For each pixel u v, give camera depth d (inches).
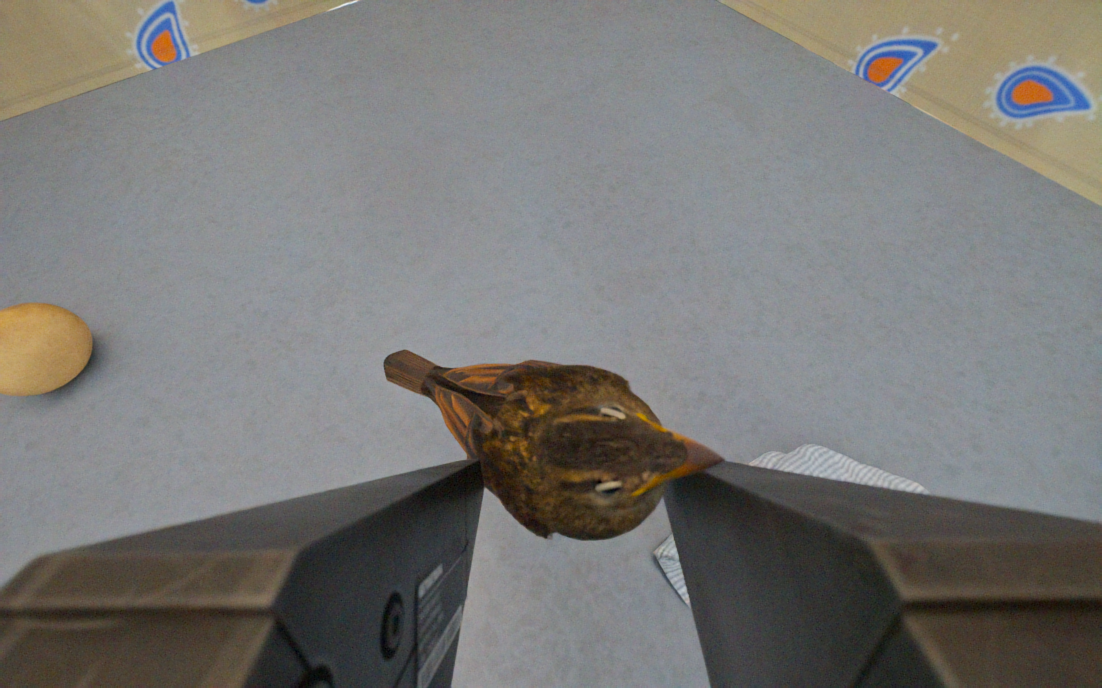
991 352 10.58
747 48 16.65
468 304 11.50
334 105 15.49
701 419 9.94
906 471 9.33
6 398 10.49
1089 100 11.89
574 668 7.85
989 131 13.76
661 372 10.50
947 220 12.53
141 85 16.25
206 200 13.43
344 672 2.00
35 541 9.00
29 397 10.49
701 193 13.19
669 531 8.87
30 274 12.22
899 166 13.57
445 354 10.83
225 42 17.36
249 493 9.36
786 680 2.25
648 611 8.23
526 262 12.10
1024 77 12.61
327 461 9.65
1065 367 10.37
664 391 10.27
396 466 9.57
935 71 14.05
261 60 16.86
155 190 13.67
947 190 13.07
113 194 13.63
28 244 12.74
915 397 10.09
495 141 14.45
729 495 2.97
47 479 9.58
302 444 9.84
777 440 9.69
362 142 14.55
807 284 11.60
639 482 3.35
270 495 9.34
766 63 16.18
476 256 12.23
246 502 9.28
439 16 18.10
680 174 13.58
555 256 12.18
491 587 8.46
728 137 14.33
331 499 2.79
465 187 13.49
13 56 14.62
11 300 11.82
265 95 15.83
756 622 2.60
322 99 15.66
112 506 9.29
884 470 9.35
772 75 15.84
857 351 10.66
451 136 14.61
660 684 7.72
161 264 12.30
